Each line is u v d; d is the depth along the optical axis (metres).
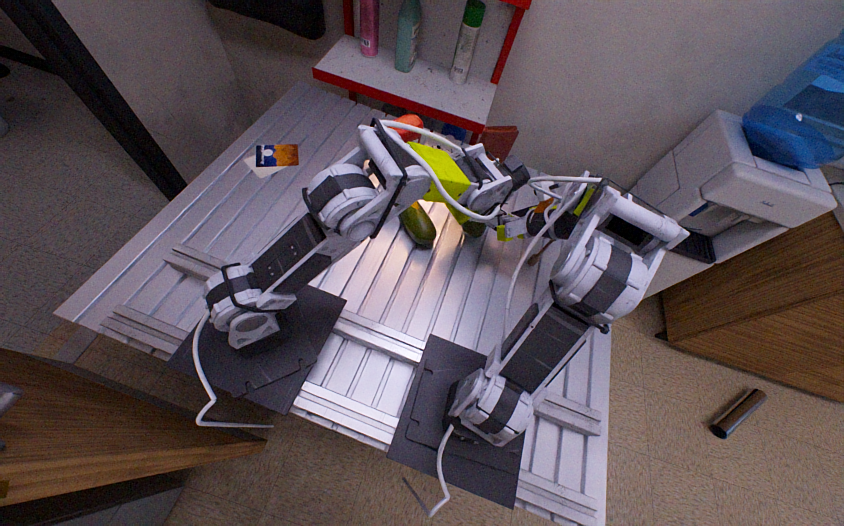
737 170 0.889
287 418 1.255
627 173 1.398
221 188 0.696
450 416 0.445
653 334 1.716
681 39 0.969
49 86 1.879
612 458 1.377
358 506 1.157
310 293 0.565
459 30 1.079
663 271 1.299
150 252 0.601
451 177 0.384
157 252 0.603
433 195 0.386
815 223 1.154
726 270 1.432
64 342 1.259
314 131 0.827
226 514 1.089
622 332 1.691
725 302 1.387
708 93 1.065
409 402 0.504
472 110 1.071
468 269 0.697
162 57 1.193
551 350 0.352
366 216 0.337
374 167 0.357
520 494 0.472
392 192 0.325
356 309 0.611
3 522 0.589
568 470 0.534
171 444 0.651
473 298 0.664
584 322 0.339
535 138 1.382
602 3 0.951
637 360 1.625
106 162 1.690
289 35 1.309
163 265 0.598
